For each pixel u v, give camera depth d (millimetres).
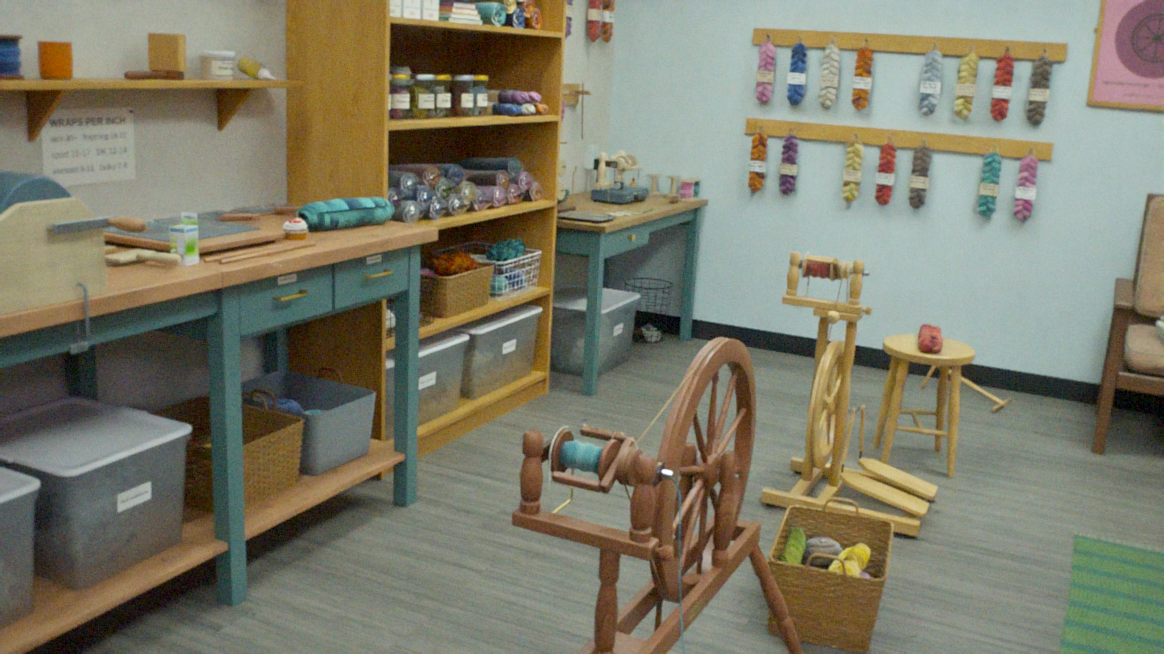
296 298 2838
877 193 5197
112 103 2927
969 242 5114
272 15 3424
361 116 3418
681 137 5644
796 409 4696
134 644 2585
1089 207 4853
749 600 2984
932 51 4973
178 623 2693
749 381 2391
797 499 3579
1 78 2499
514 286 4478
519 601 2911
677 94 5608
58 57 2617
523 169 4540
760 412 4628
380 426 3627
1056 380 5056
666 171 5717
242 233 2842
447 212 3910
